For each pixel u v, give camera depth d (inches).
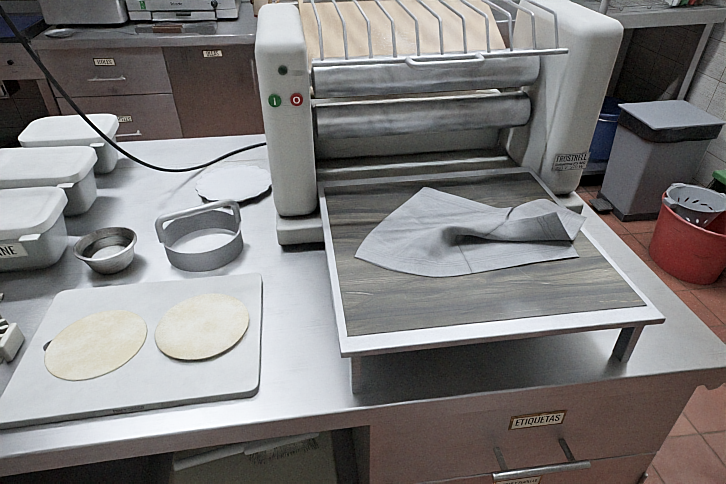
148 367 24.23
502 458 27.24
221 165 42.28
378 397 23.30
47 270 31.03
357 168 37.56
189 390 23.13
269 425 22.54
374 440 25.80
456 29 37.64
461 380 24.07
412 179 33.31
